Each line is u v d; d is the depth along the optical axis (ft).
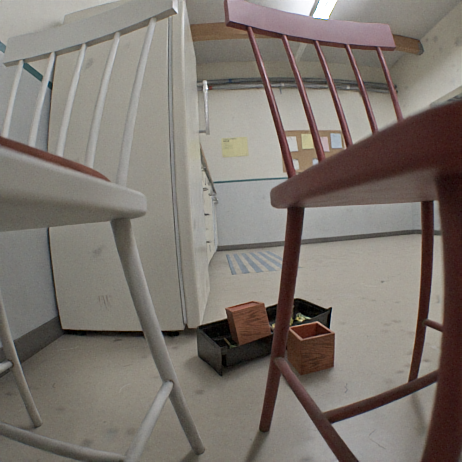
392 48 1.595
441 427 0.321
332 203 1.118
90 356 2.552
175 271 3.040
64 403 1.671
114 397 1.837
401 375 1.771
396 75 13.214
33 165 0.383
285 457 1.195
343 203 1.173
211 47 12.131
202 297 3.507
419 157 0.321
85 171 0.794
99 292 3.030
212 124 13.688
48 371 2.136
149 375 2.219
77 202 0.534
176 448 1.314
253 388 1.961
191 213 3.065
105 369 2.292
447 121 0.271
